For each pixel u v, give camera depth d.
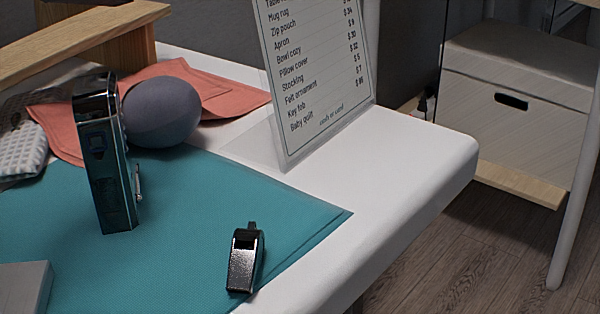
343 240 0.396
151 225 0.400
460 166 0.492
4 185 0.439
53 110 0.502
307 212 0.417
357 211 0.423
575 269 1.505
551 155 1.357
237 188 0.438
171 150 0.481
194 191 0.433
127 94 0.459
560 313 1.373
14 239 0.380
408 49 1.759
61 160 0.469
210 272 0.363
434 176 0.465
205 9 1.033
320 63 0.476
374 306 1.389
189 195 0.429
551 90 1.273
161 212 0.412
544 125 1.331
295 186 0.446
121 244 0.382
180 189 0.435
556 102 1.280
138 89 0.449
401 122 0.534
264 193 0.434
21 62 0.467
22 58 0.475
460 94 1.424
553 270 1.403
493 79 1.347
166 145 0.464
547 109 1.307
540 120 1.331
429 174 0.466
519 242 1.594
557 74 1.280
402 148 0.496
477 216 1.685
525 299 1.413
